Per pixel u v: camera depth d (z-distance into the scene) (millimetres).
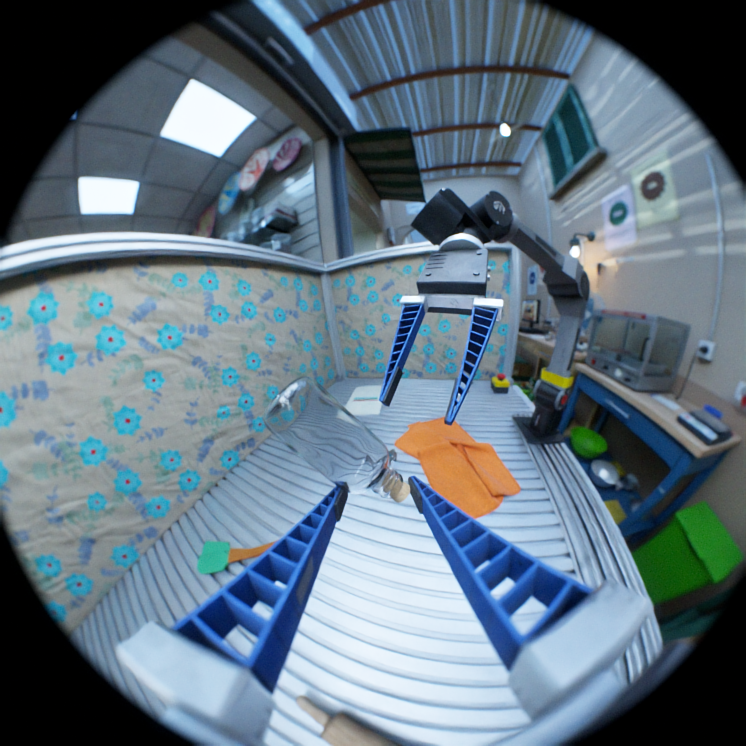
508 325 691
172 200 627
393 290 791
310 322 786
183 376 292
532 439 376
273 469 422
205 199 892
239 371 458
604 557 91
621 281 531
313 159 687
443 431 524
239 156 623
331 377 986
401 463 428
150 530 142
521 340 1572
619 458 579
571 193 647
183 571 121
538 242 187
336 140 638
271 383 587
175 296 247
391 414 653
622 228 373
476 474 340
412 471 402
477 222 169
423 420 594
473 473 344
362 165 1035
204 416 346
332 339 959
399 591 168
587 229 670
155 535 148
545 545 172
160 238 156
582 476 236
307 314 760
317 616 133
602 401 555
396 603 156
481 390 752
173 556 136
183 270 249
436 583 172
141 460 174
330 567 205
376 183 1322
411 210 2030
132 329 164
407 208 2030
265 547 218
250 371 499
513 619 96
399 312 830
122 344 147
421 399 734
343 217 928
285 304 624
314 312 808
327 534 60
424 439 490
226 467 393
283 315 622
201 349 336
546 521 210
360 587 176
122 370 151
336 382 1027
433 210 153
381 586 177
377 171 1114
